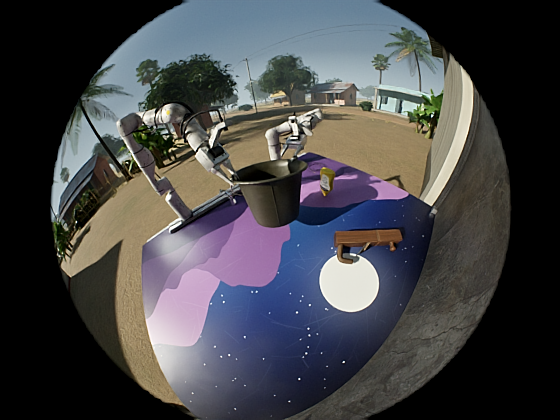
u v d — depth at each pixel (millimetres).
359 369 227
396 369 118
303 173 1107
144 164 472
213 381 223
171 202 712
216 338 364
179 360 264
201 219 867
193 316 426
